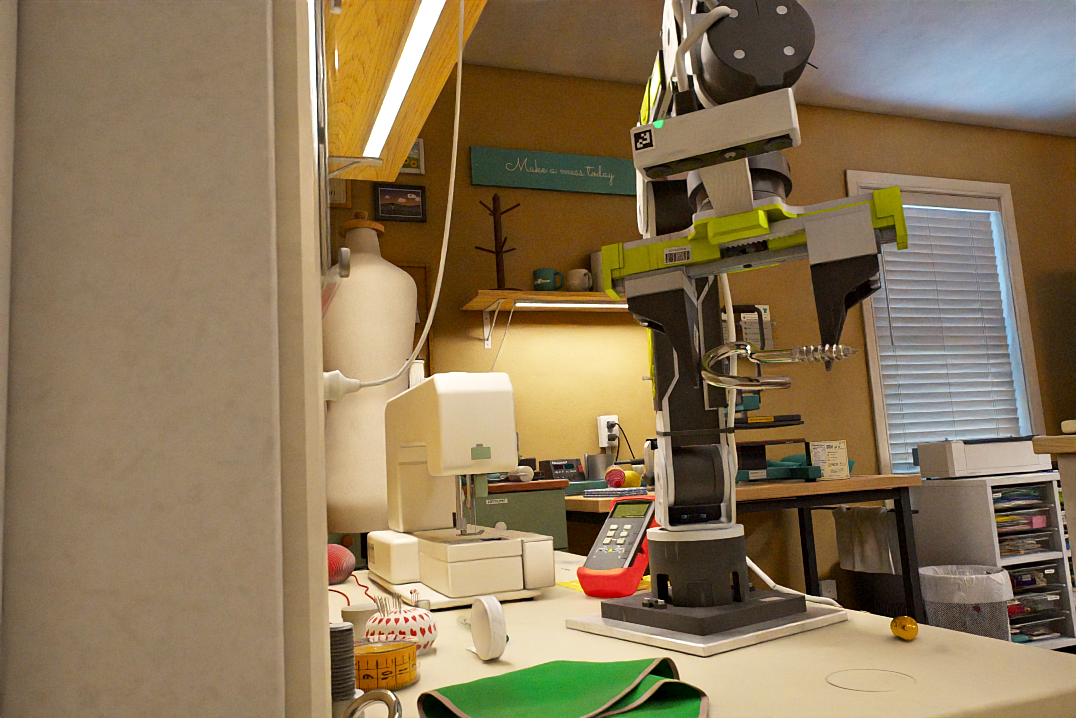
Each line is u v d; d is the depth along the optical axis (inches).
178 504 8.06
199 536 8.09
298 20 9.49
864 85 137.47
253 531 8.27
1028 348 153.01
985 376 151.33
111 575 7.77
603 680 22.16
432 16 38.48
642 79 130.34
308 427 8.86
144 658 7.76
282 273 8.98
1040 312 156.31
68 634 7.58
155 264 8.32
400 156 56.66
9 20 7.85
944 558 130.40
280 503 8.45
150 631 7.82
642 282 20.45
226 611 8.07
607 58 122.89
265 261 8.70
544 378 118.59
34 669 7.45
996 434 150.28
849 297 19.51
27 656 7.44
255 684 8.06
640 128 18.27
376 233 69.26
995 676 21.90
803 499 102.91
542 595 40.57
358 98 47.63
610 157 127.26
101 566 7.75
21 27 8.21
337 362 63.93
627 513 41.64
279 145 9.17
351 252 67.55
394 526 50.00
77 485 7.78
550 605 37.49
